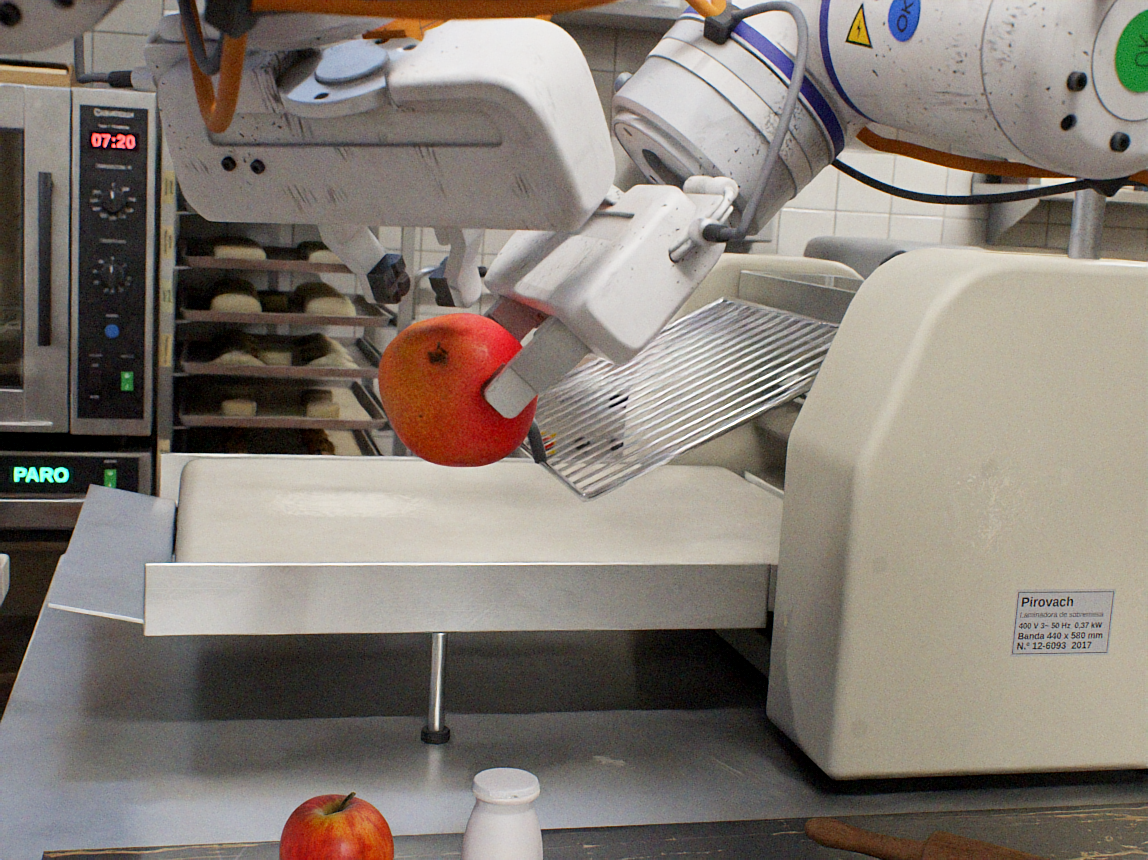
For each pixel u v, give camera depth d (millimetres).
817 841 972
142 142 2699
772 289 1524
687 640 1461
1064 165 571
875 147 722
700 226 612
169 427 2865
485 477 1502
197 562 1095
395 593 1131
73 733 1130
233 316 2872
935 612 1078
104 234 2709
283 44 577
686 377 1632
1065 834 1042
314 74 620
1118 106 562
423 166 615
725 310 1554
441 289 667
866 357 1103
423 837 978
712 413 1237
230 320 2874
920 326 1049
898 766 1092
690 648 1435
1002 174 683
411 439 697
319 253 2946
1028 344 1061
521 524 1300
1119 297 1072
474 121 594
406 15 420
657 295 628
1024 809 1082
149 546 1311
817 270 1647
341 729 1171
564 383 1554
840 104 683
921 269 1104
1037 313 1059
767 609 1204
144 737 1130
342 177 637
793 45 675
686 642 1454
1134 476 1098
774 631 1191
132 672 1275
